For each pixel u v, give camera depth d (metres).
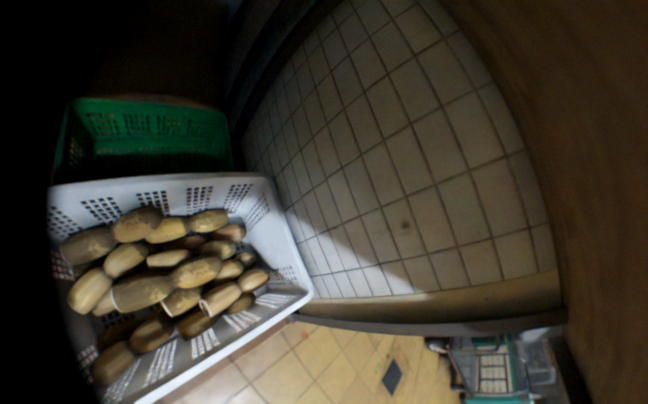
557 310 0.160
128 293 0.106
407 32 0.188
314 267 0.391
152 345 0.121
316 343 0.630
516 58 0.097
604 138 0.056
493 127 0.180
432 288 0.262
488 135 0.184
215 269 0.255
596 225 0.085
